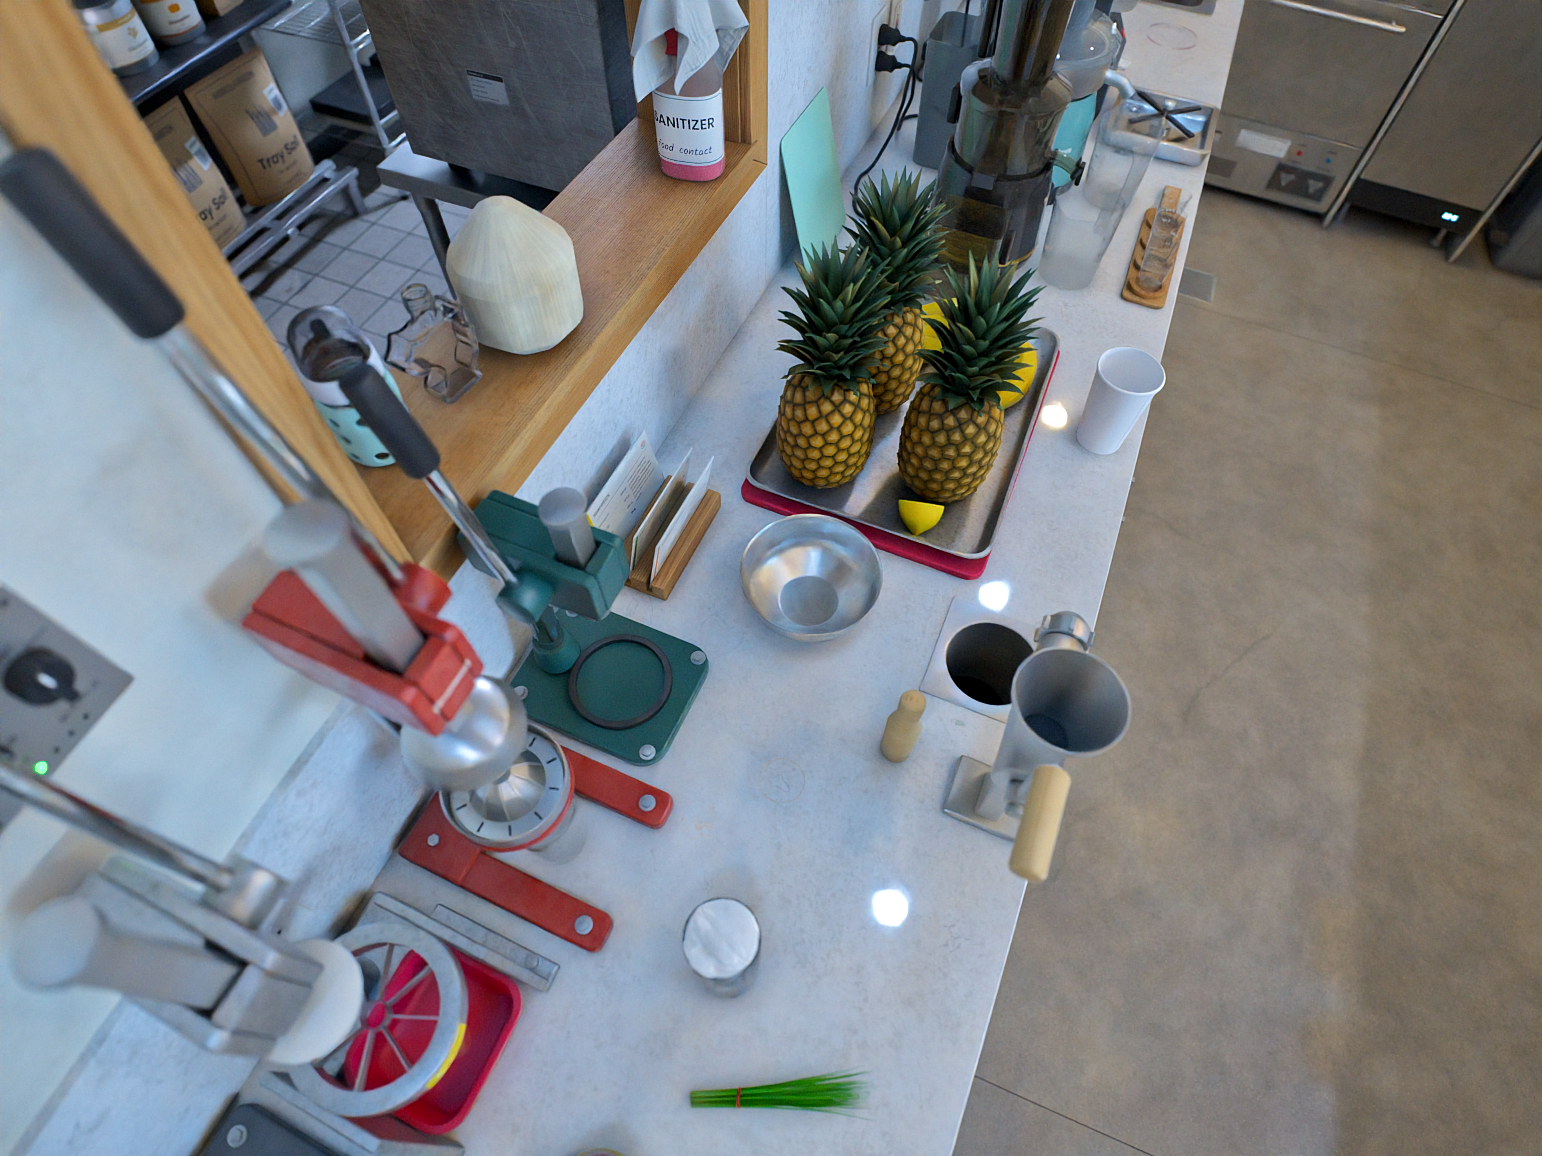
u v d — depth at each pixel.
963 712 0.961
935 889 0.856
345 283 2.766
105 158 0.383
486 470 0.789
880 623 1.023
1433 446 2.406
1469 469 2.360
